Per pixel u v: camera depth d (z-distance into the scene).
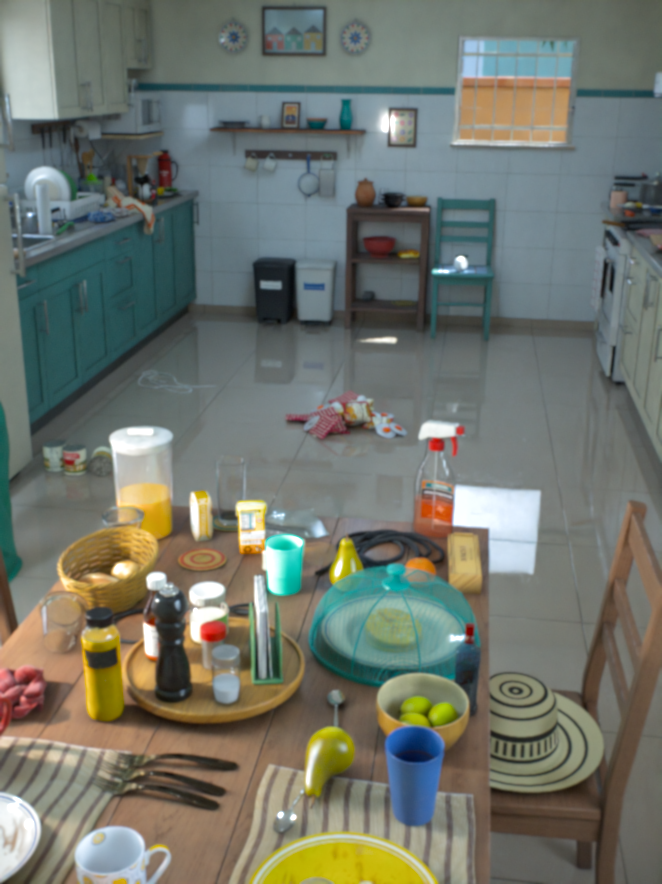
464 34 6.809
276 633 1.712
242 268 7.560
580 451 4.954
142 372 6.165
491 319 7.407
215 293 7.655
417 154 7.105
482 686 1.702
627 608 1.970
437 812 1.405
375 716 1.619
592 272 7.199
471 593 2.003
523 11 6.709
